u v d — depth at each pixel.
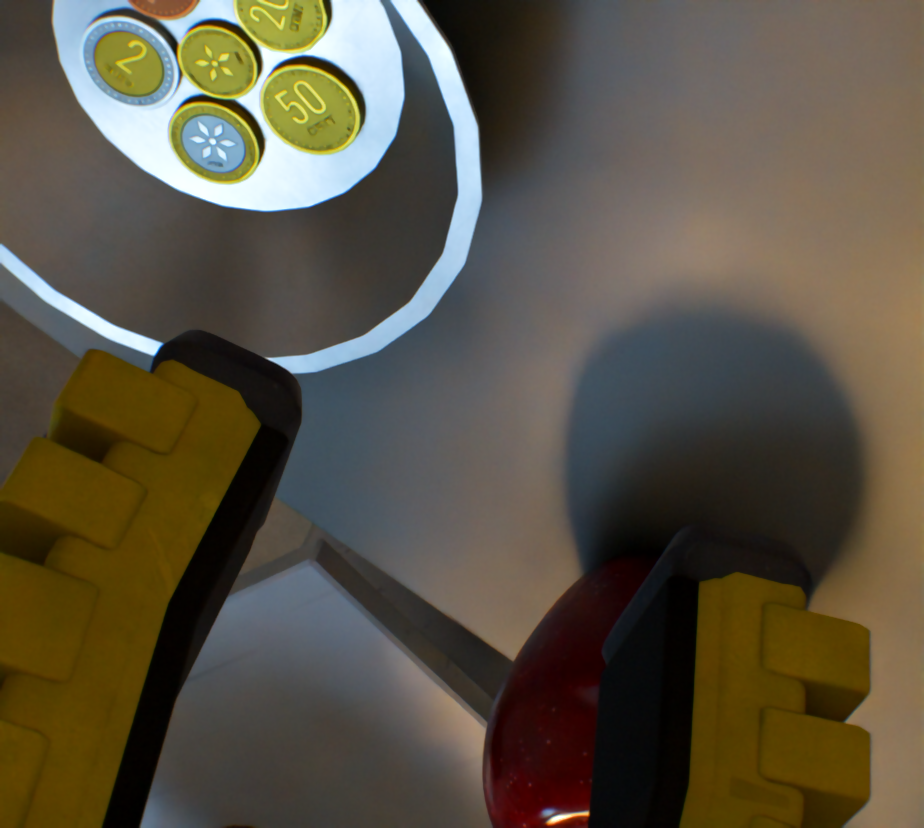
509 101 0.415
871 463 0.454
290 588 0.611
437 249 0.407
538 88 0.410
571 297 0.447
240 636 0.636
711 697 0.160
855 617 0.491
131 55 0.427
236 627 0.633
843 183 0.404
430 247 0.410
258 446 0.163
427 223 0.411
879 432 0.447
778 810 0.155
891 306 0.422
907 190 0.400
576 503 0.492
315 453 0.508
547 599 0.521
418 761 0.655
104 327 0.450
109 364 0.161
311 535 0.875
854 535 0.472
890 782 0.532
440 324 0.465
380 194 0.430
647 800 0.155
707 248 0.426
